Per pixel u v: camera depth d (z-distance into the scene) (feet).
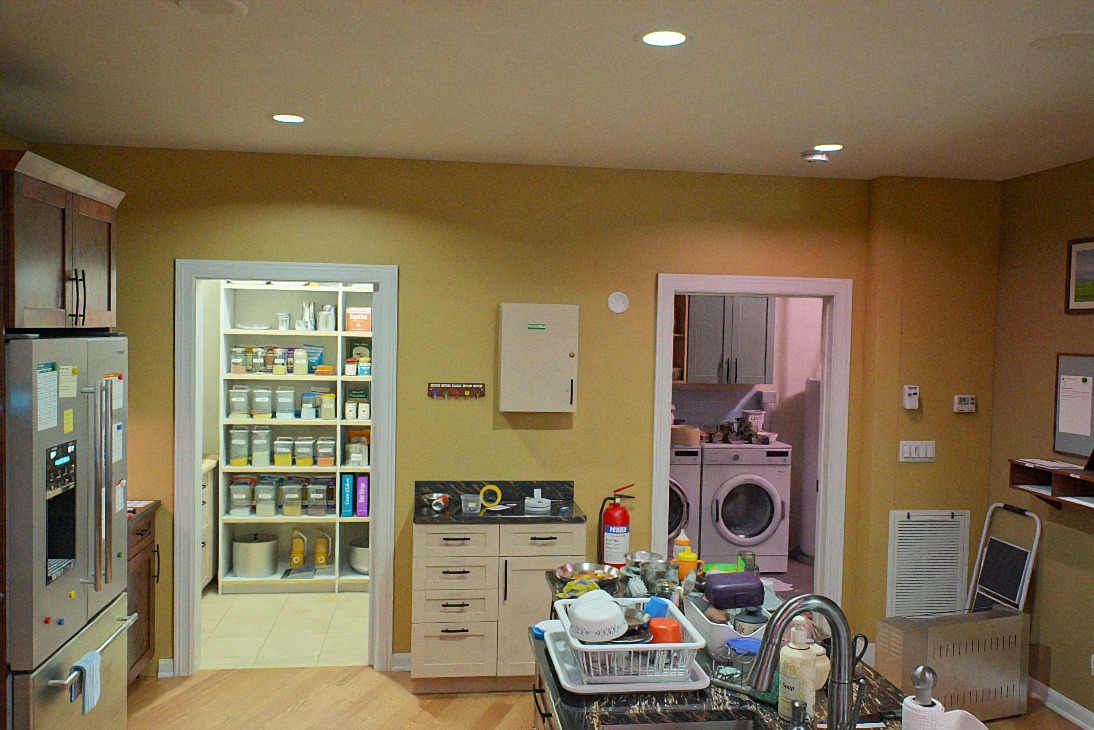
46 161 9.661
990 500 16.782
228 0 8.082
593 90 10.913
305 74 10.481
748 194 16.493
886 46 9.011
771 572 23.064
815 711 7.353
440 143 14.289
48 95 11.735
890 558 16.614
